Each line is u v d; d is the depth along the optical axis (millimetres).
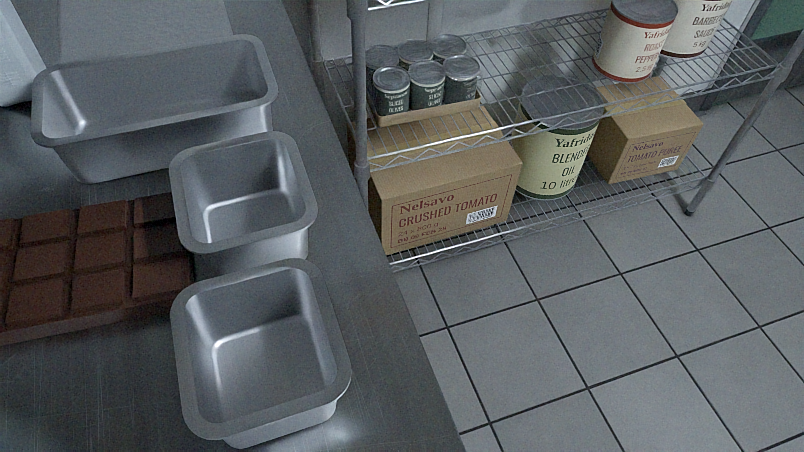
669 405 1604
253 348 689
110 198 827
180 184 716
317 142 912
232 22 1102
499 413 1573
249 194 829
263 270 643
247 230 796
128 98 911
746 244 1960
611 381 1643
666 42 1524
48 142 752
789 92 2477
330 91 1656
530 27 1729
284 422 593
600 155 1864
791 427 1578
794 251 1949
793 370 1682
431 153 1567
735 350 1715
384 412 651
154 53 874
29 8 1106
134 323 708
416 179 1507
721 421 1583
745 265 1906
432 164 1542
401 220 1556
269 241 698
